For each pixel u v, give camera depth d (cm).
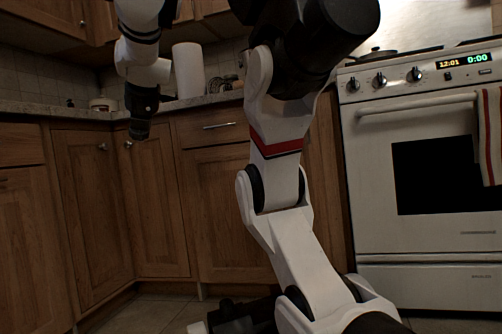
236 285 133.0
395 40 150.2
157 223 132.1
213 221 122.3
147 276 136.4
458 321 97.8
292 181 77.5
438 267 94.0
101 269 119.9
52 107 100.8
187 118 120.5
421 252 96.5
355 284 65.4
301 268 66.5
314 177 109.3
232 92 111.2
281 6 49.9
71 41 152.6
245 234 119.0
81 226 112.8
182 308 127.9
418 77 87.7
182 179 126.3
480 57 86.6
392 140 93.8
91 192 118.8
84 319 118.3
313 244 71.7
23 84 152.1
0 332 82.4
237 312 81.4
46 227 97.7
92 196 119.1
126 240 134.6
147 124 79.9
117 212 131.7
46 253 96.8
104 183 125.7
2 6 116.8
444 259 93.0
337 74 99.1
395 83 92.2
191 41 171.8
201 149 120.3
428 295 95.7
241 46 172.2
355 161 97.4
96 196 121.0
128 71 68.3
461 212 90.8
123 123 131.3
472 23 140.7
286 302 60.8
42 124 101.8
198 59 119.7
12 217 88.2
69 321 102.2
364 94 94.3
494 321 95.7
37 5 131.5
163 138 126.7
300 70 52.7
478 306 92.1
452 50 89.5
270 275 117.9
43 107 97.7
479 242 90.2
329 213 109.2
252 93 62.3
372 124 94.9
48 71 166.1
